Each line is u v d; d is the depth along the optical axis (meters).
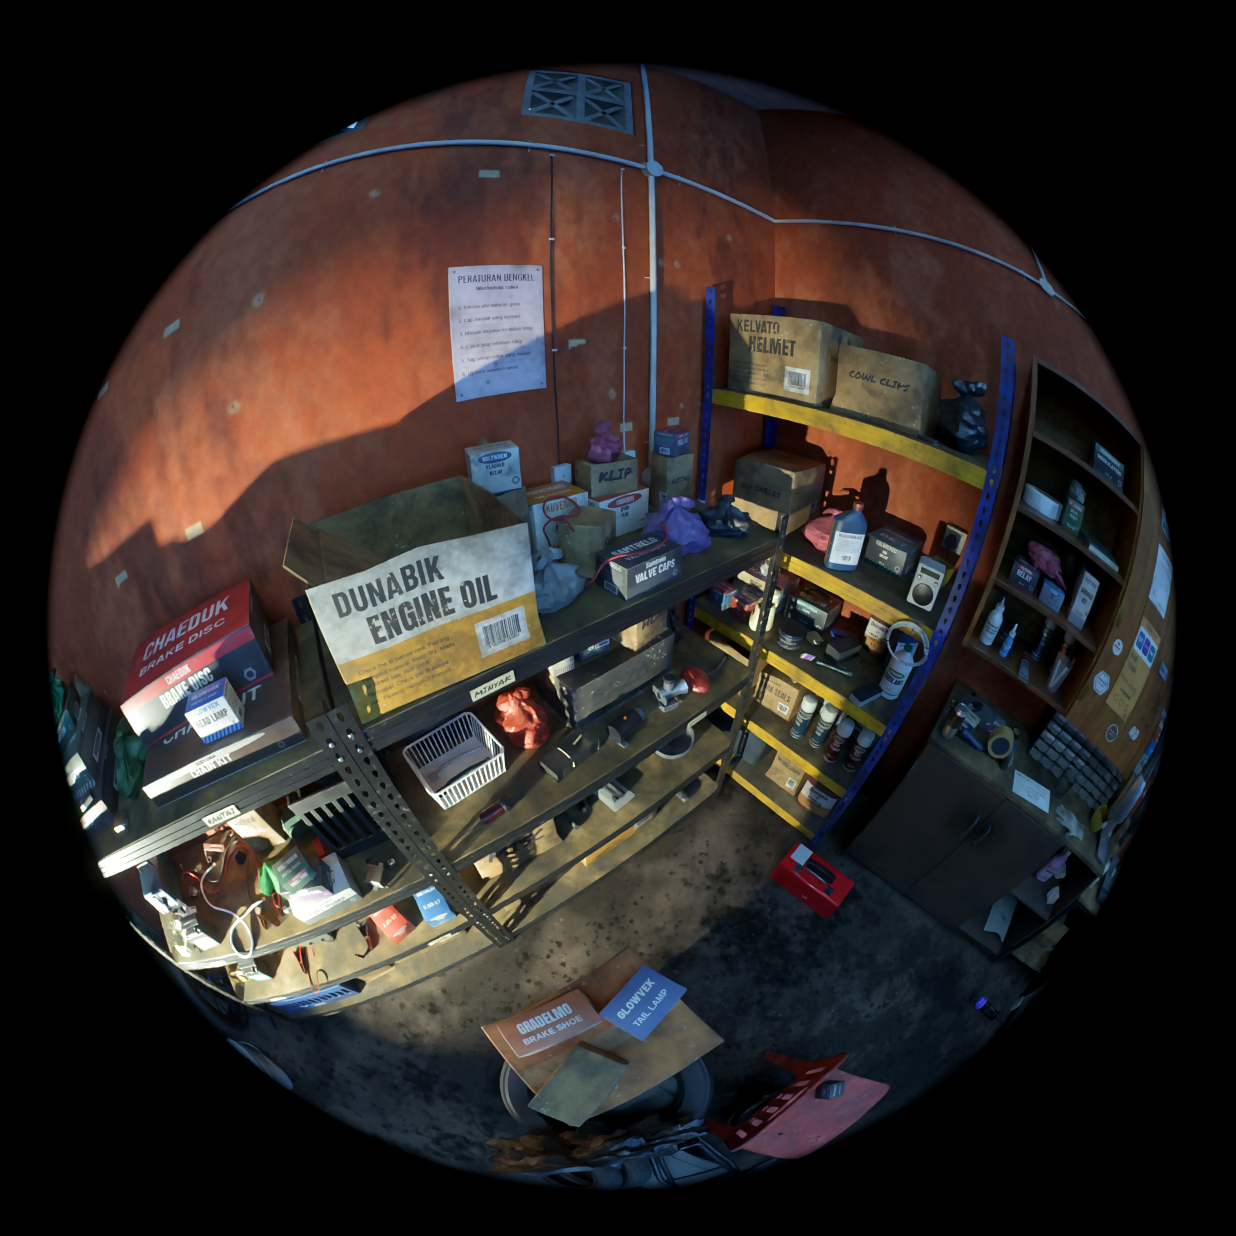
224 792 0.483
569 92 0.405
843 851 1.671
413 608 0.614
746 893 1.597
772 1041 1.002
